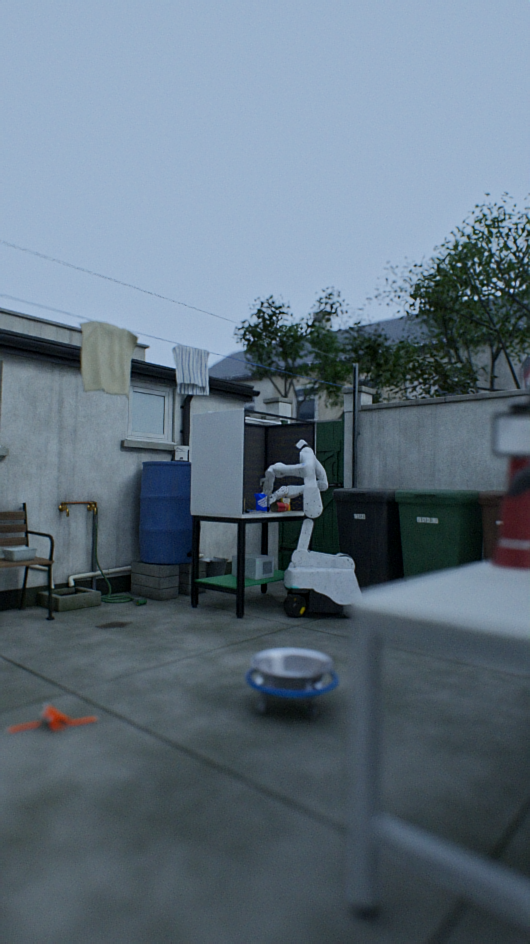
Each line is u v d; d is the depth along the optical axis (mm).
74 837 1537
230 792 1782
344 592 4223
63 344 4620
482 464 4903
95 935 1199
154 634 3683
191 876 1390
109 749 2059
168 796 1752
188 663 3088
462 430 5037
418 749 2101
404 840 1205
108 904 1290
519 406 1949
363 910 1267
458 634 1144
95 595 4512
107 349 3470
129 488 5204
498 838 1563
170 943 1182
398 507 4819
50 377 4617
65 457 4711
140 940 1188
